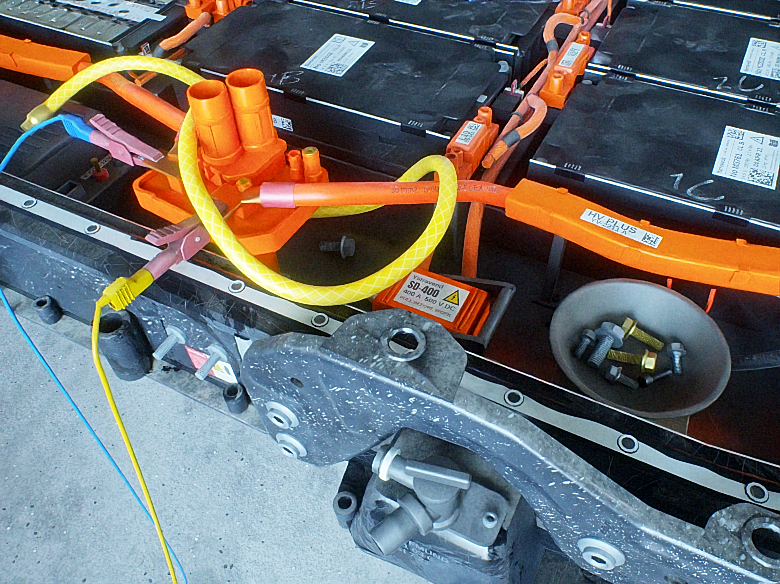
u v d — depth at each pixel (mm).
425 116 634
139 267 511
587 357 494
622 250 508
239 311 478
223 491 1322
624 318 515
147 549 1249
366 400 387
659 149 590
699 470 381
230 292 483
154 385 1496
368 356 367
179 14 823
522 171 693
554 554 481
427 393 352
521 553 439
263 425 538
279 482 1332
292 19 774
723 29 731
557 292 629
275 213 523
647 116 624
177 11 828
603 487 342
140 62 676
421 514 377
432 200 529
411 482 385
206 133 509
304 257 670
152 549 1249
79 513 1300
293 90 671
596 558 378
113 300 438
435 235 482
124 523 1284
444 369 360
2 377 1522
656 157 583
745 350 579
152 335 557
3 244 574
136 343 548
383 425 399
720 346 465
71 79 673
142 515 1293
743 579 328
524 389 420
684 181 560
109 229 532
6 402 1476
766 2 770
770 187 551
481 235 670
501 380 425
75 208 555
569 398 419
